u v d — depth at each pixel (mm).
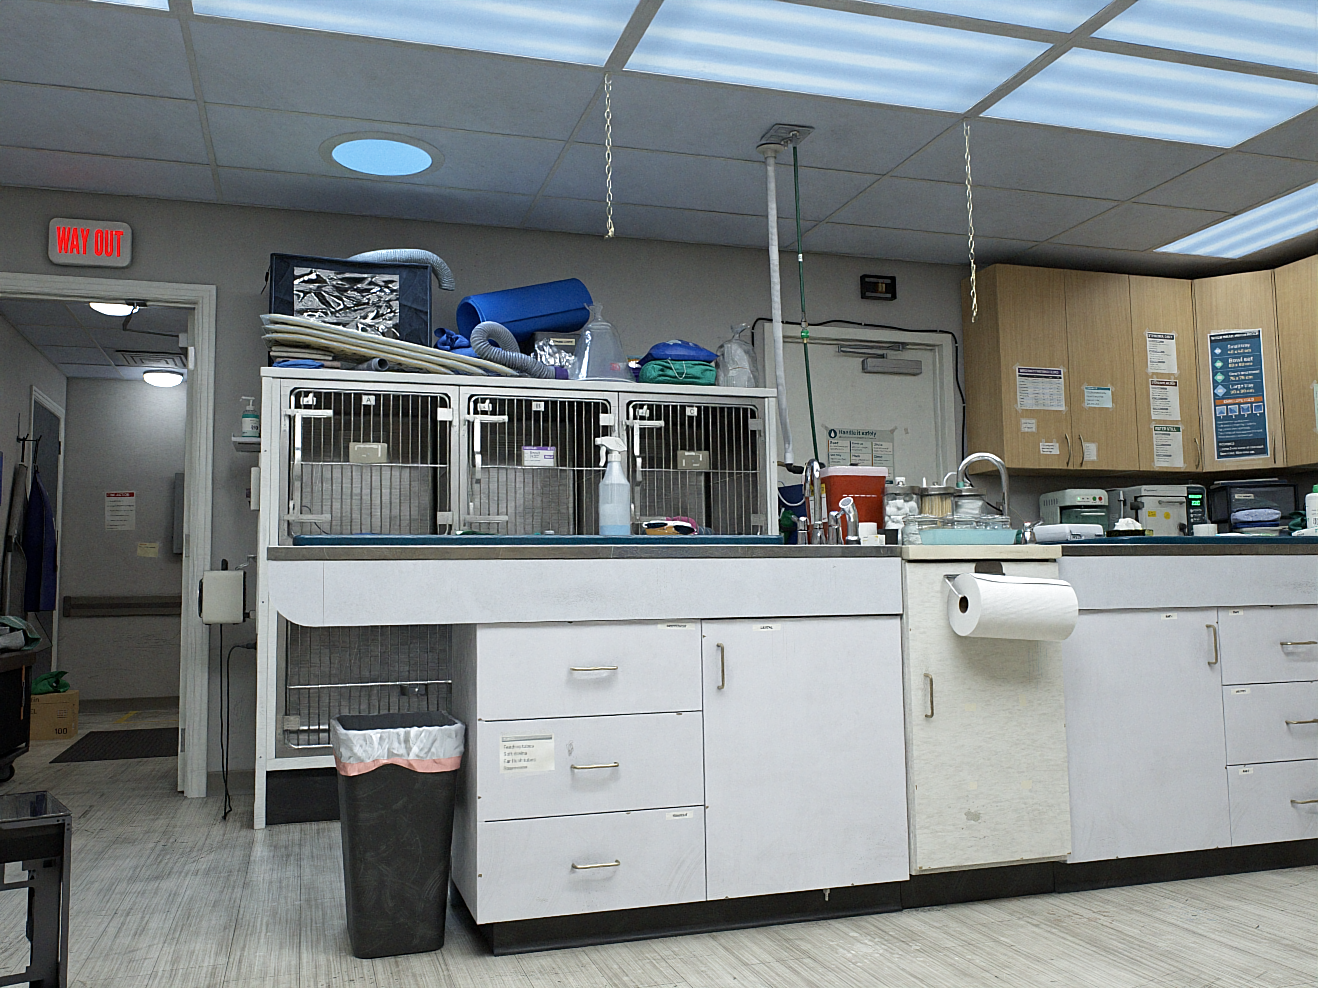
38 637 5144
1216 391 6031
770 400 4775
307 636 4807
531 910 2533
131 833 3980
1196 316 6104
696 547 2715
